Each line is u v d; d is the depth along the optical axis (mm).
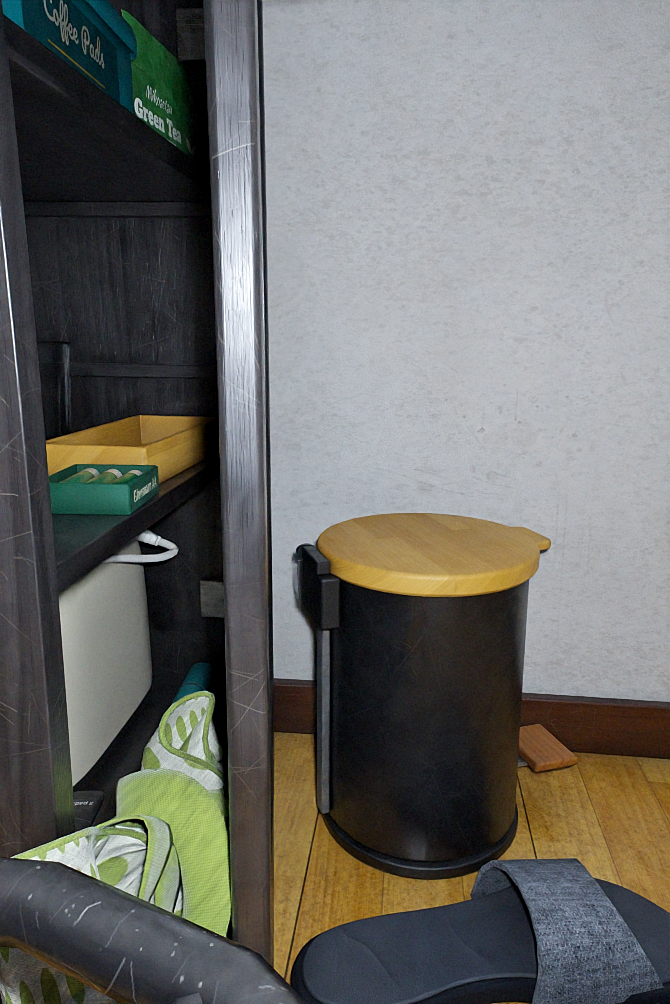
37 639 326
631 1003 483
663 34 638
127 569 652
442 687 563
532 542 621
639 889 594
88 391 715
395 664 565
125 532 447
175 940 179
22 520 314
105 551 419
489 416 723
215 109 277
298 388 736
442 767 579
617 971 480
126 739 656
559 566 749
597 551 742
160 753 433
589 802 699
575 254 682
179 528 737
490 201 680
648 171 661
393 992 475
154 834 359
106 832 374
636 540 735
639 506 728
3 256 290
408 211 689
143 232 676
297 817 673
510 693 597
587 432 717
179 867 390
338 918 561
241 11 271
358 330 718
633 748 770
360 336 719
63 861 335
